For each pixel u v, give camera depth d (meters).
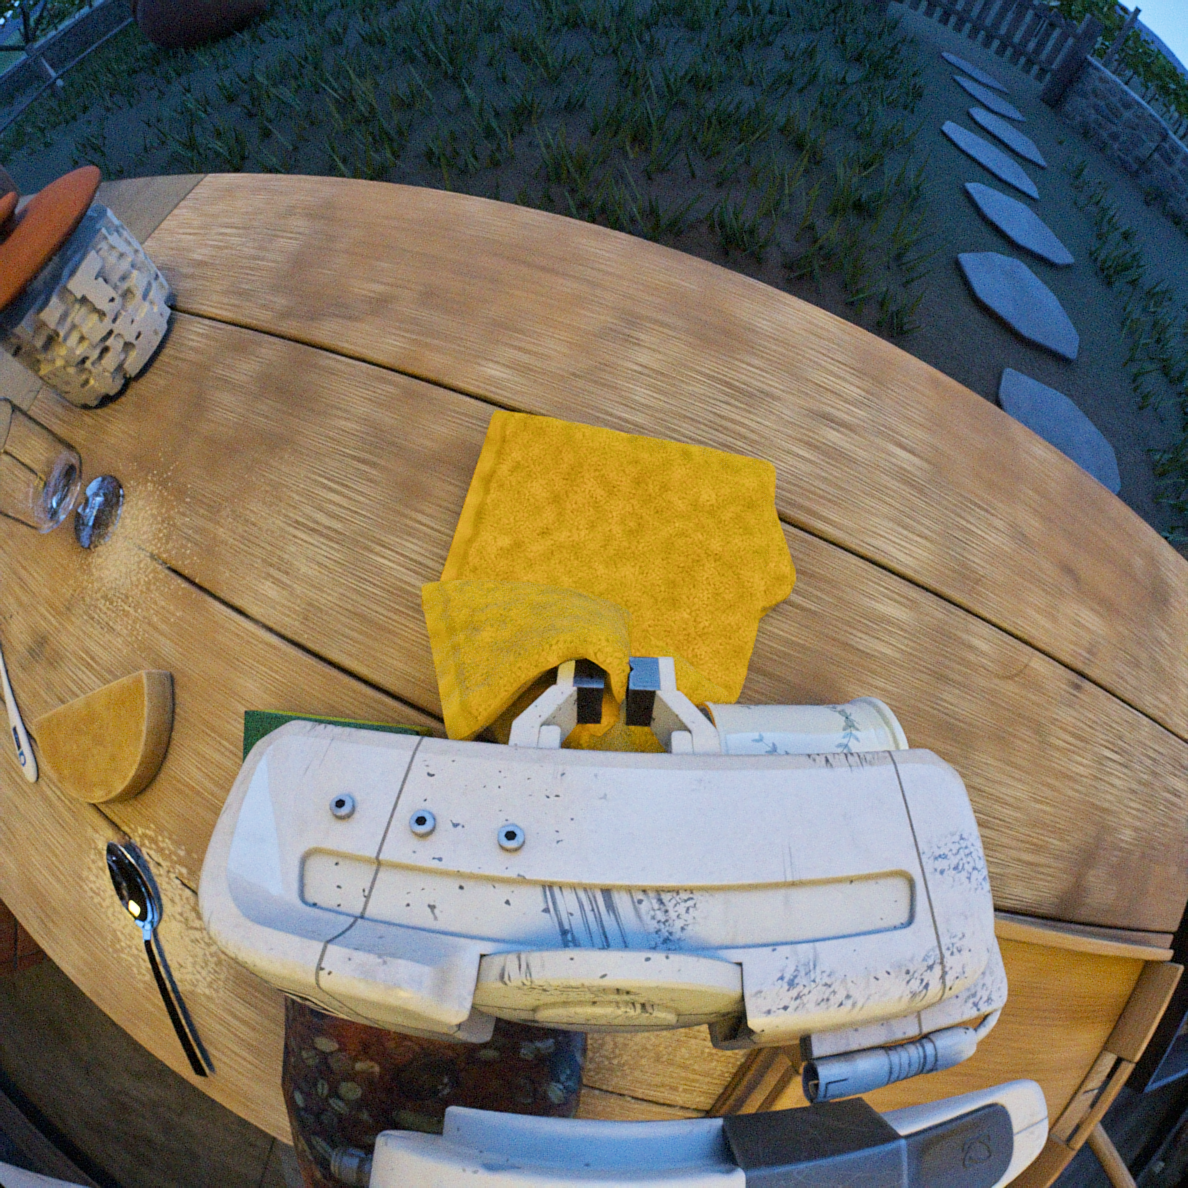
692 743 0.151
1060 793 0.284
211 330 0.345
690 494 0.297
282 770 0.126
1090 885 0.266
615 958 0.084
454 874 0.112
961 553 0.321
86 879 0.245
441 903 0.106
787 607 0.309
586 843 0.118
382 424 0.327
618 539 0.296
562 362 0.340
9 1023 0.694
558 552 0.299
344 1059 0.143
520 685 0.172
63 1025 0.760
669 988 0.082
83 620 0.289
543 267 0.360
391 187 0.382
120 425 0.325
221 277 0.358
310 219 0.373
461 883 0.110
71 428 0.324
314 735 0.137
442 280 0.355
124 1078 0.749
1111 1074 0.275
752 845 0.117
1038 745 0.292
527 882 0.111
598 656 0.173
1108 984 0.234
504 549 0.303
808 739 0.215
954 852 0.109
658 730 0.174
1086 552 0.327
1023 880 0.270
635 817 0.123
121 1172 0.574
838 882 0.110
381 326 0.345
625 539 0.296
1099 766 0.288
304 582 0.302
